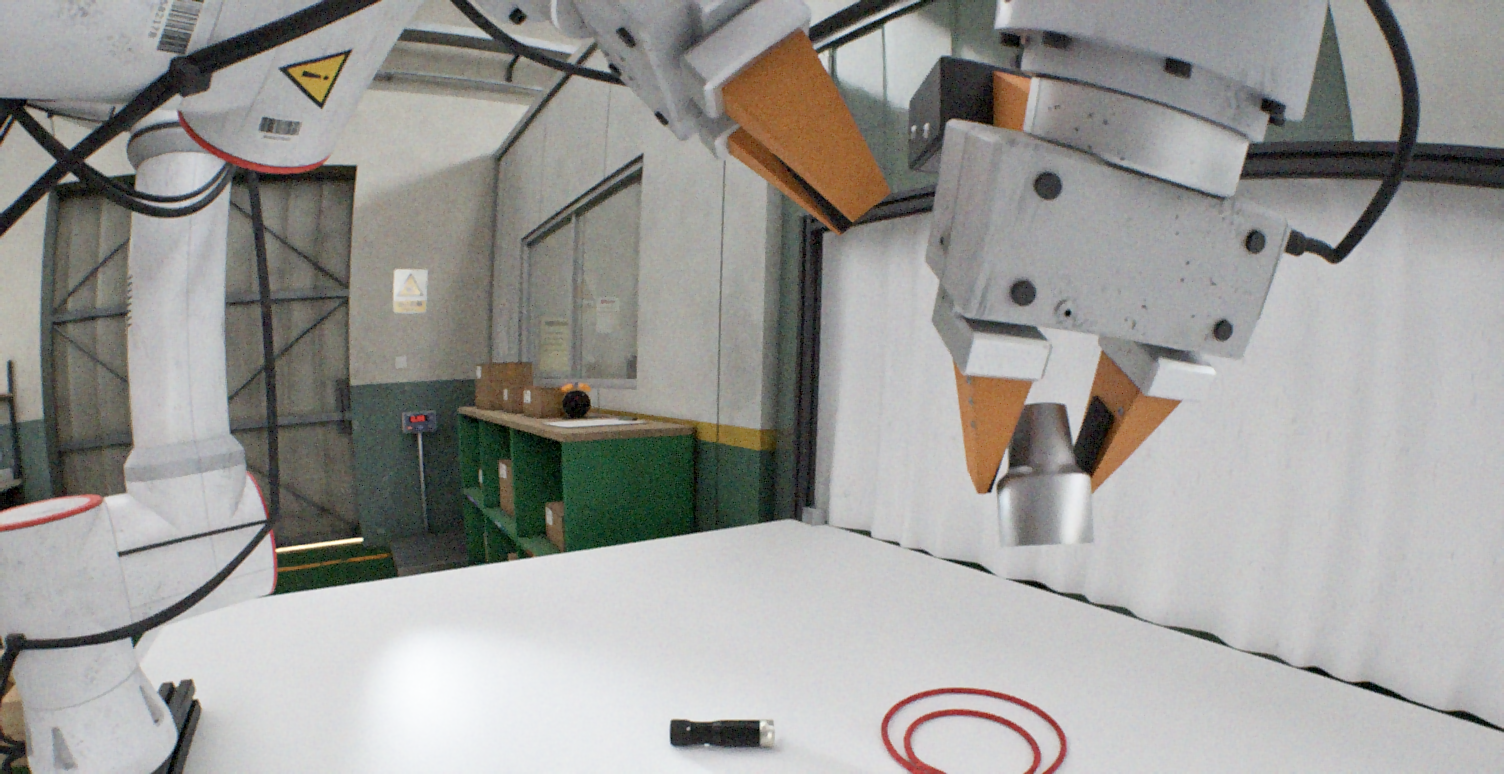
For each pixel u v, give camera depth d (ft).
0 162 5.128
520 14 0.483
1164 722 1.794
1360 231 0.373
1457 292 1.344
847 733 1.847
